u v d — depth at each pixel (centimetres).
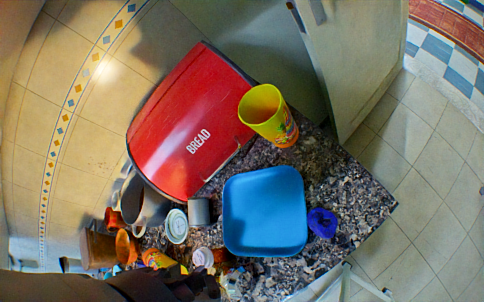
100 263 51.4
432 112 80.2
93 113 41.9
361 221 26.4
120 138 52.2
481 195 43.2
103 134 47.6
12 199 31.1
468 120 59.6
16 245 37.0
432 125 79.0
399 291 60.2
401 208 79.8
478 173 48.6
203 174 44.1
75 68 31.4
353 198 28.6
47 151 36.8
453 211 56.4
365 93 87.6
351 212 28.0
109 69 37.7
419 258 61.5
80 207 56.4
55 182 43.6
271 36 58.4
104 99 41.8
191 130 38.8
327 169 33.0
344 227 27.7
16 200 32.8
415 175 79.9
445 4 70.4
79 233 63.3
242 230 37.7
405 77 97.2
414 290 54.3
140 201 58.3
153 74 46.2
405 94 95.2
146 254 42.7
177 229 46.6
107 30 31.0
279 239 33.0
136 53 39.6
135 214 53.8
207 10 42.3
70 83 32.6
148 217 45.6
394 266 69.4
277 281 30.1
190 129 38.7
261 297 30.1
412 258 64.4
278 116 28.8
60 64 27.8
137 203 57.1
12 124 23.9
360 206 27.4
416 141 84.5
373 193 26.8
